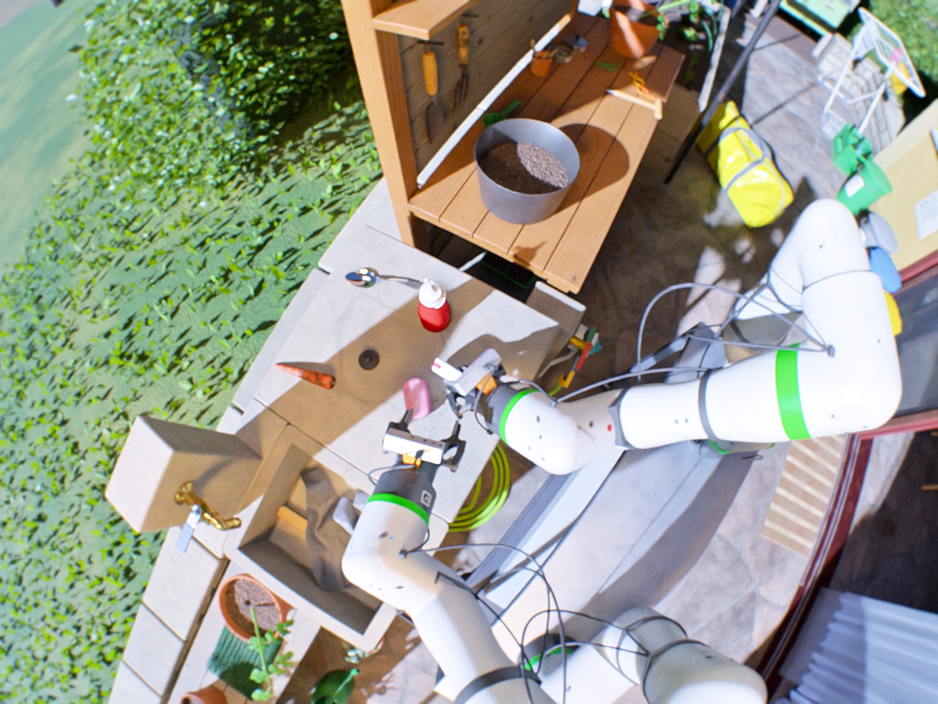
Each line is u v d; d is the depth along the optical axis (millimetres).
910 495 1628
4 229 2126
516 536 1455
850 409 330
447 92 933
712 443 830
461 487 895
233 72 1371
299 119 2216
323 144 2155
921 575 1473
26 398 1760
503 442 1755
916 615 882
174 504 601
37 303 1930
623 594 821
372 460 906
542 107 1159
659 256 1976
